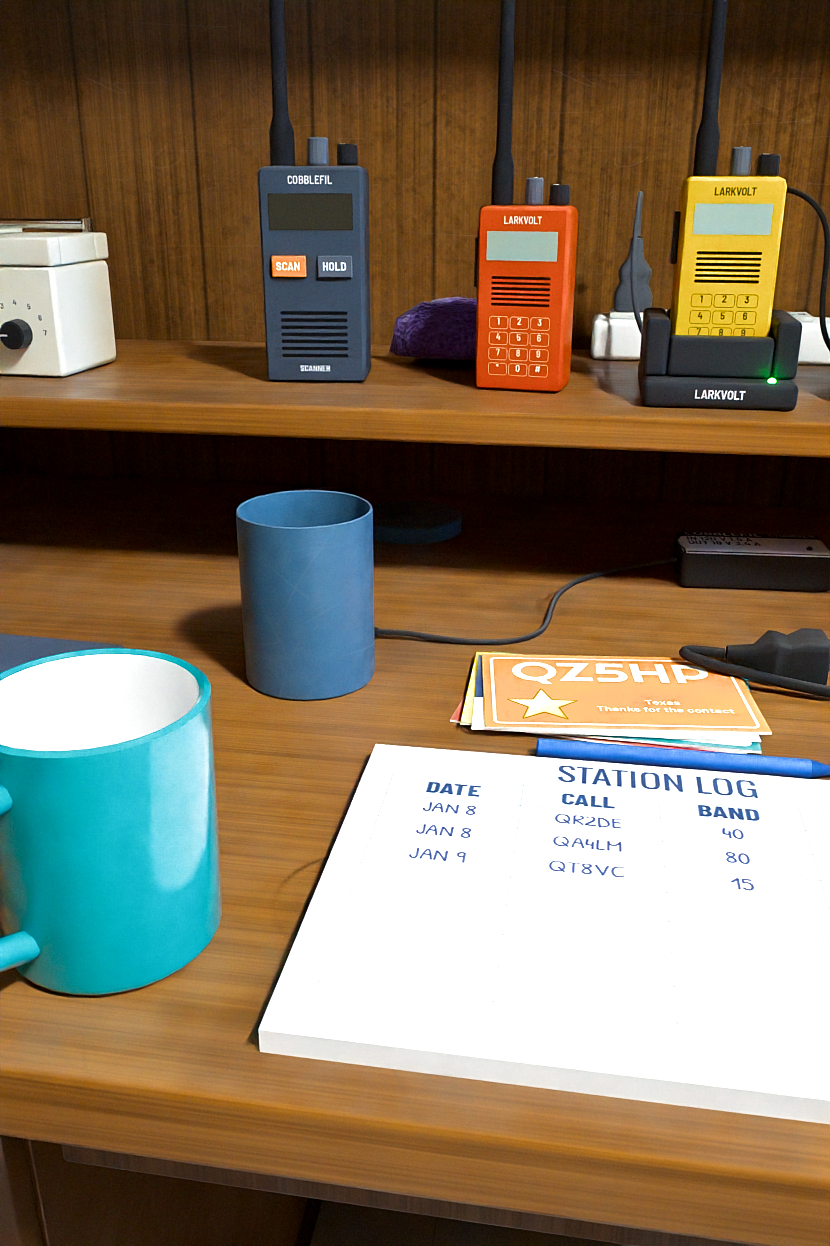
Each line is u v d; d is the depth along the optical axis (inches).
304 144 34.73
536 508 36.03
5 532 33.65
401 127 34.06
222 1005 14.34
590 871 16.51
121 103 35.20
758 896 15.93
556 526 34.15
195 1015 14.17
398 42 33.17
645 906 15.71
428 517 33.36
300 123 34.51
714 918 15.45
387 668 24.24
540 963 14.57
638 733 20.92
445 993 14.04
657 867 16.61
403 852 16.99
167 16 33.99
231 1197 31.54
